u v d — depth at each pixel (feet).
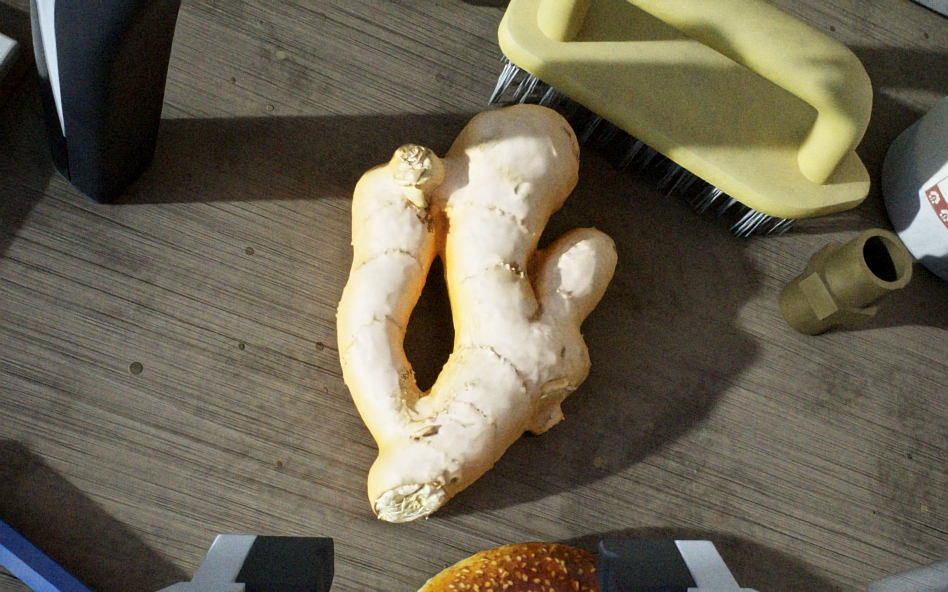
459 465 1.085
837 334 1.431
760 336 1.387
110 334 1.107
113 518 1.040
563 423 1.243
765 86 1.397
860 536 1.322
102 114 0.980
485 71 1.401
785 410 1.356
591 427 1.254
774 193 1.331
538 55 1.291
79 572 1.012
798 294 1.379
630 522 1.224
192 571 1.046
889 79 1.660
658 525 1.234
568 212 1.360
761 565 1.260
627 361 1.305
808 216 1.364
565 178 1.231
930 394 1.446
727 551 1.252
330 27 1.345
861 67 1.254
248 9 1.315
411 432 1.095
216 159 1.223
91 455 1.055
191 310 1.146
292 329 1.176
